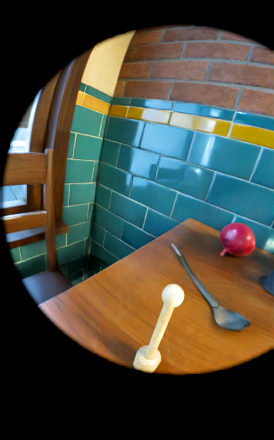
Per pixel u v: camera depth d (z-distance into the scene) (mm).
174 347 137
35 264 547
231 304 211
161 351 130
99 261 771
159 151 536
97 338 123
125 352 119
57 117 456
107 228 705
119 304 168
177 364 120
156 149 540
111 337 129
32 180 365
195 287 228
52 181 408
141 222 612
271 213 410
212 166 463
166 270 247
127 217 641
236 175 437
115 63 540
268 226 418
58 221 589
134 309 167
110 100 599
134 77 545
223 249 366
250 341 157
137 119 561
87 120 553
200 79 444
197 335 156
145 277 220
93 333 127
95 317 143
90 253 797
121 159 616
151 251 283
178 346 139
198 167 483
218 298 217
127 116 578
